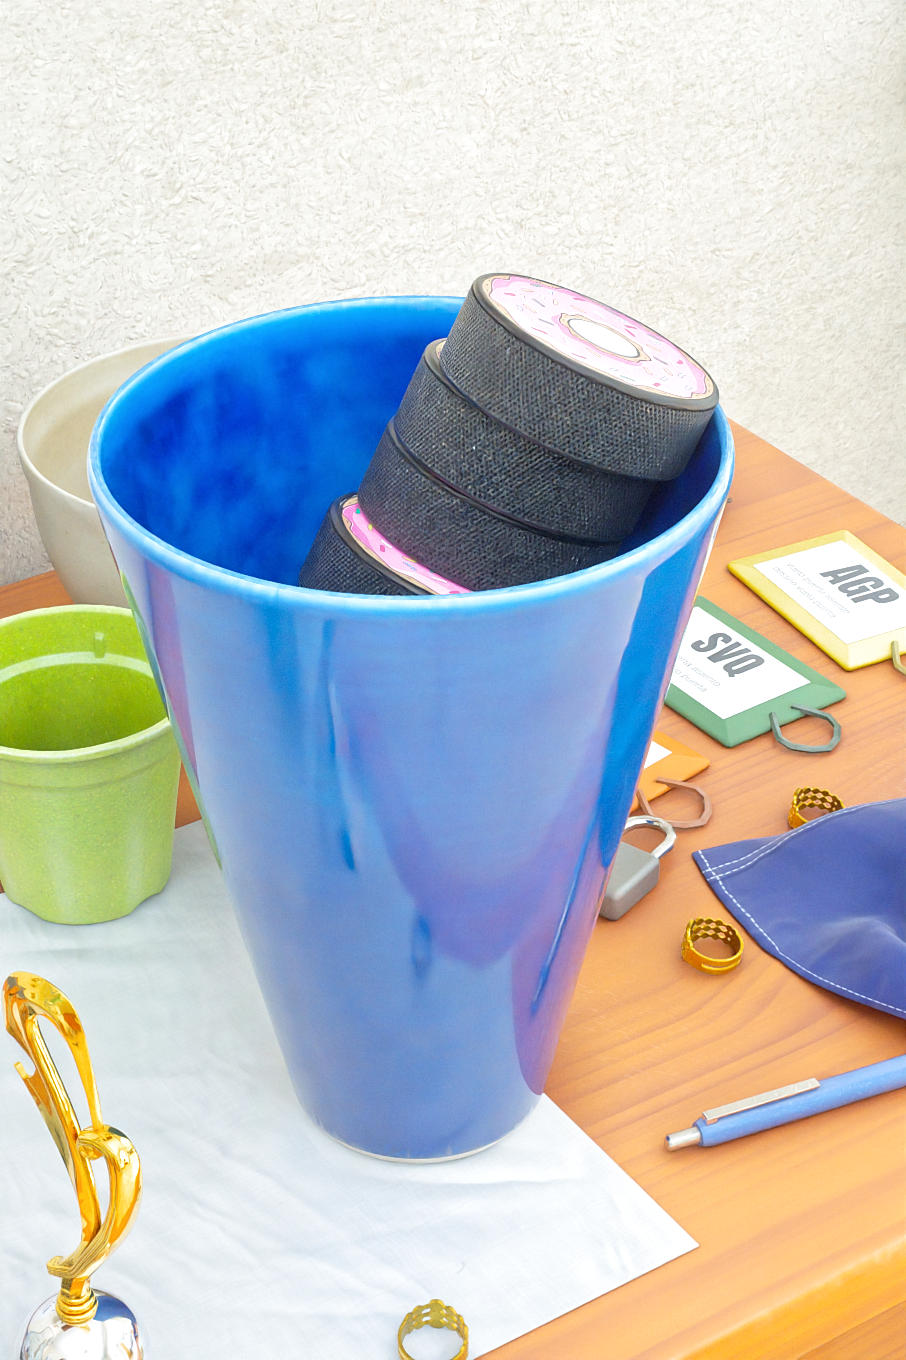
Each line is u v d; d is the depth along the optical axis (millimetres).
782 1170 858
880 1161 861
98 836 933
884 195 1373
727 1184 853
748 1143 868
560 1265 823
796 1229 836
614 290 1300
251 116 1141
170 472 806
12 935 957
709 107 1280
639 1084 892
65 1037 667
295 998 816
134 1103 884
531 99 1220
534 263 1265
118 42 1090
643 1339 799
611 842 796
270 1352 794
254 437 830
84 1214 700
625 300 1307
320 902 773
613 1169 857
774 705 1070
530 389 732
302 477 843
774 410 1400
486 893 767
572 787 752
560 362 727
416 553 767
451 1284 816
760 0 1268
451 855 752
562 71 1222
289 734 726
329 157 1173
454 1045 813
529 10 1196
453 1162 860
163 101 1115
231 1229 836
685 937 940
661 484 803
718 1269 822
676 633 751
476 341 743
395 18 1159
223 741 746
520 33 1199
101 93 1097
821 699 1073
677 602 736
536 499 751
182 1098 886
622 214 1281
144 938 955
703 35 1258
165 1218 840
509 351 734
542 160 1239
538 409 732
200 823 1012
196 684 737
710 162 1297
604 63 1233
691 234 1311
